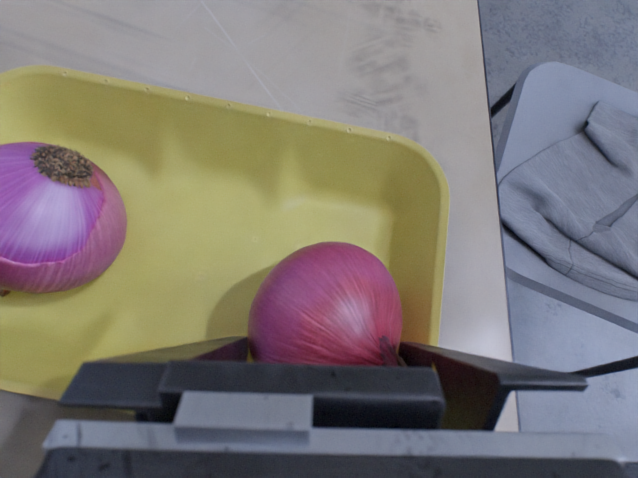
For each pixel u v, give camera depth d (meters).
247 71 0.278
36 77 0.217
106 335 0.207
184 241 0.234
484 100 0.289
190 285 0.226
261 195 0.246
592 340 1.019
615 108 0.660
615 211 0.612
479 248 0.253
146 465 0.066
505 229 0.585
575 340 1.014
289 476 0.066
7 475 0.194
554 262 0.563
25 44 0.268
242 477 0.065
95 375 0.080
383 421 0.078
